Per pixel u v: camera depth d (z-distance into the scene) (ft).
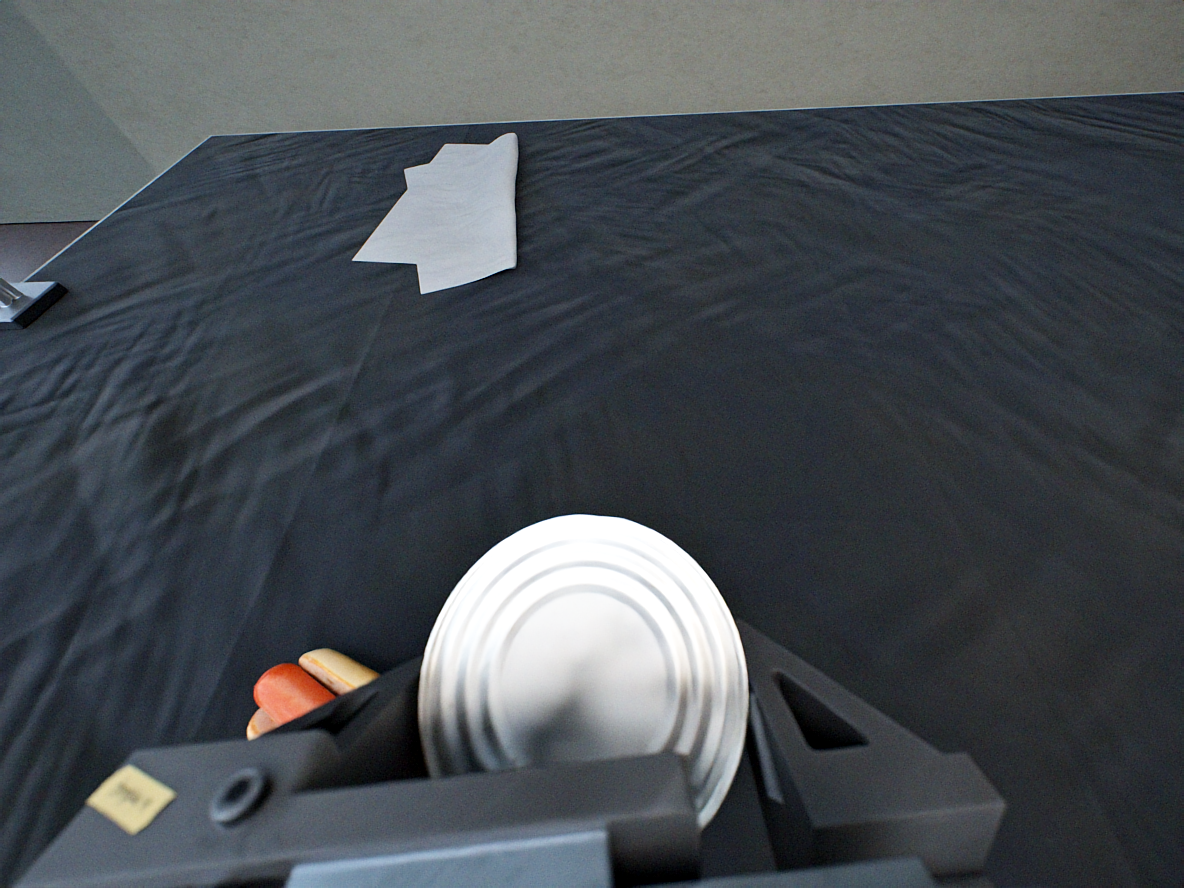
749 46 2.220
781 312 1.225
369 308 1.317
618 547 0.348
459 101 2.440
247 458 1.008
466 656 0.326
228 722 0.701
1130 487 0.871
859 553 0.817
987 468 0.910
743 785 0.628
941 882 0.248
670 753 0.195
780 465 0.936
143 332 1.296
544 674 0.324
